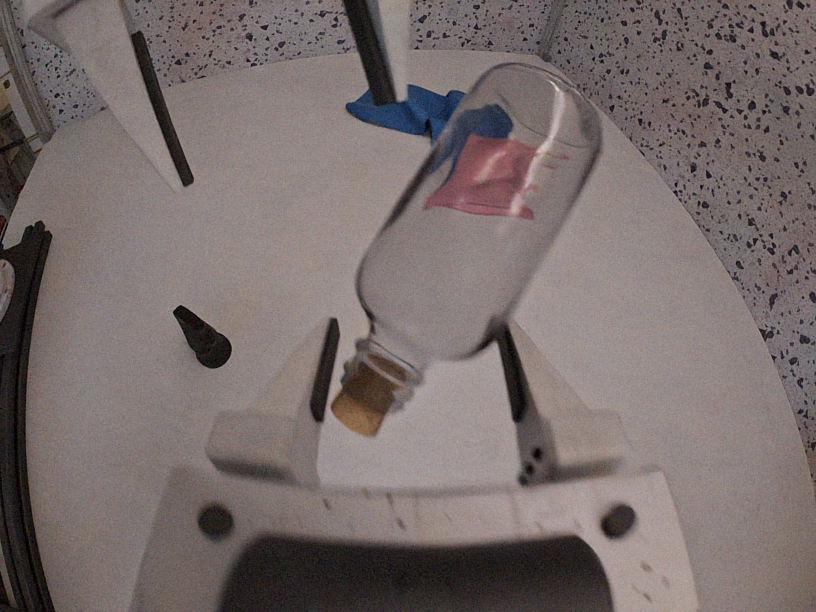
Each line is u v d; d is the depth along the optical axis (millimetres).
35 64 393
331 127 568
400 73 69
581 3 639
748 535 295
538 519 51
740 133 420
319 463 328
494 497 54
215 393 347
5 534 177
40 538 218
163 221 445
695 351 432
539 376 86
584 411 75
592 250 495
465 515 52
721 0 328
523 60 802
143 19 469
